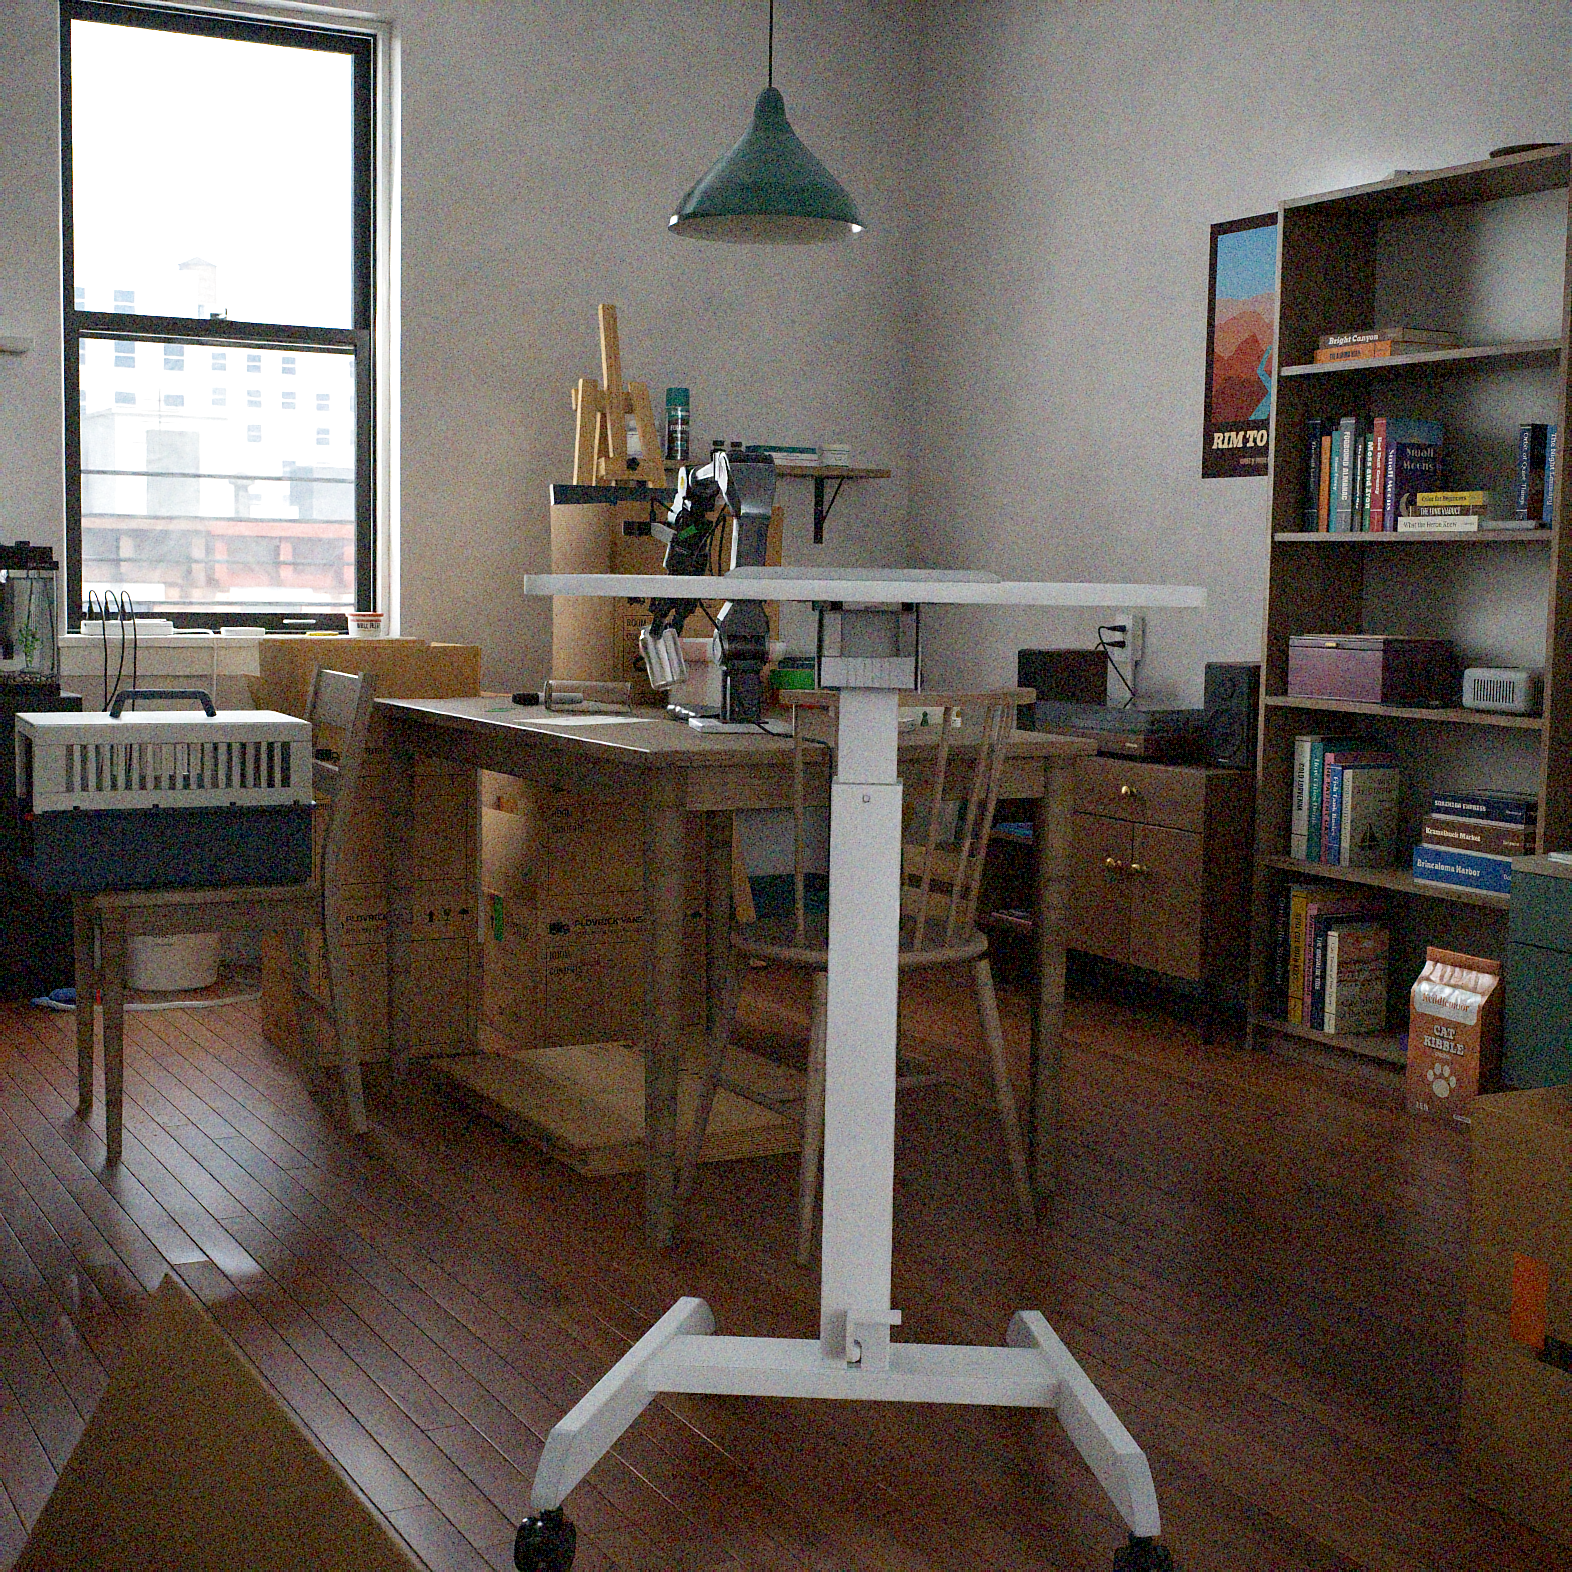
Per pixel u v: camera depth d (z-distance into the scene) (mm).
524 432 5994
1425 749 4734
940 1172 3817
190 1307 1224
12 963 5086
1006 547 6139
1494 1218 2447
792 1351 2586
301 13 5694
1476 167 4212
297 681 4454
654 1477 2515
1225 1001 5360
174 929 3836
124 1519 1160
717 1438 2631
